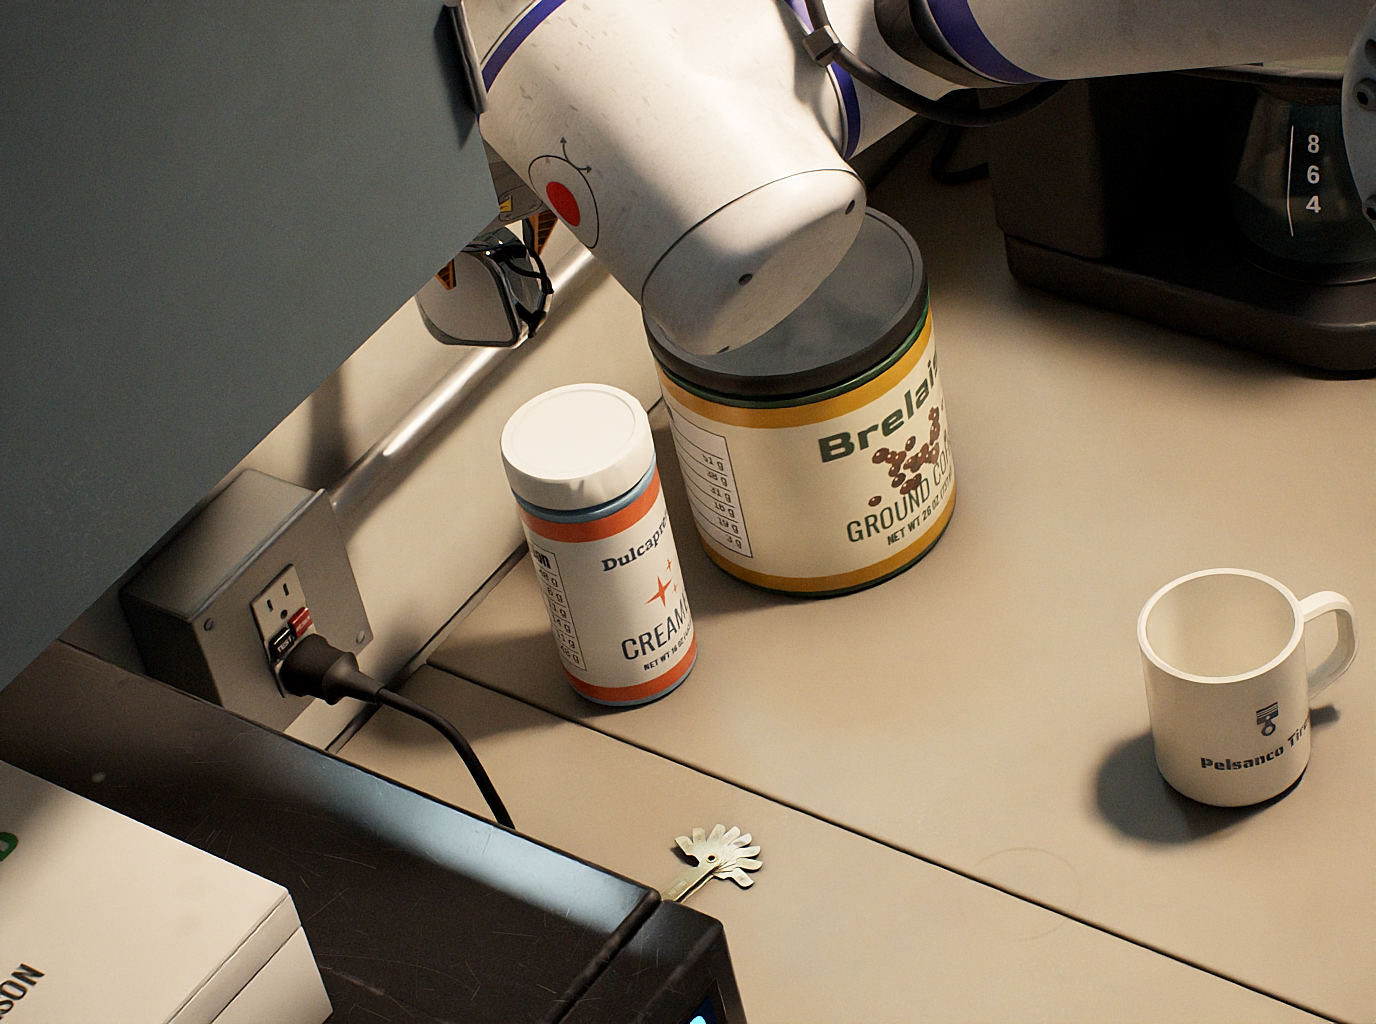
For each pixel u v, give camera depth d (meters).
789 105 1.446
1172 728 1.804
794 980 1.797
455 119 1.383
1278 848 1.807
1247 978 1.749
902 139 2.290
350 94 1.328
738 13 1.450
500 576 2.073
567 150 1.439
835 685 1.946
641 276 1.438
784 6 1.455
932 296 2.176
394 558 1.977
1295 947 1.758
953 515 2.029
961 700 1.921
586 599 1.904
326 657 1.824
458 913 1.472
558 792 1.922
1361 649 1.899
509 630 2.022
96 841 1.431
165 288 1.275
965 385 2.110
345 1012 1.443
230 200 1.290
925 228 2.226
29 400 1.235
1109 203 2.083
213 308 1.300
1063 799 1.856
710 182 1.415
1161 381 2.083
